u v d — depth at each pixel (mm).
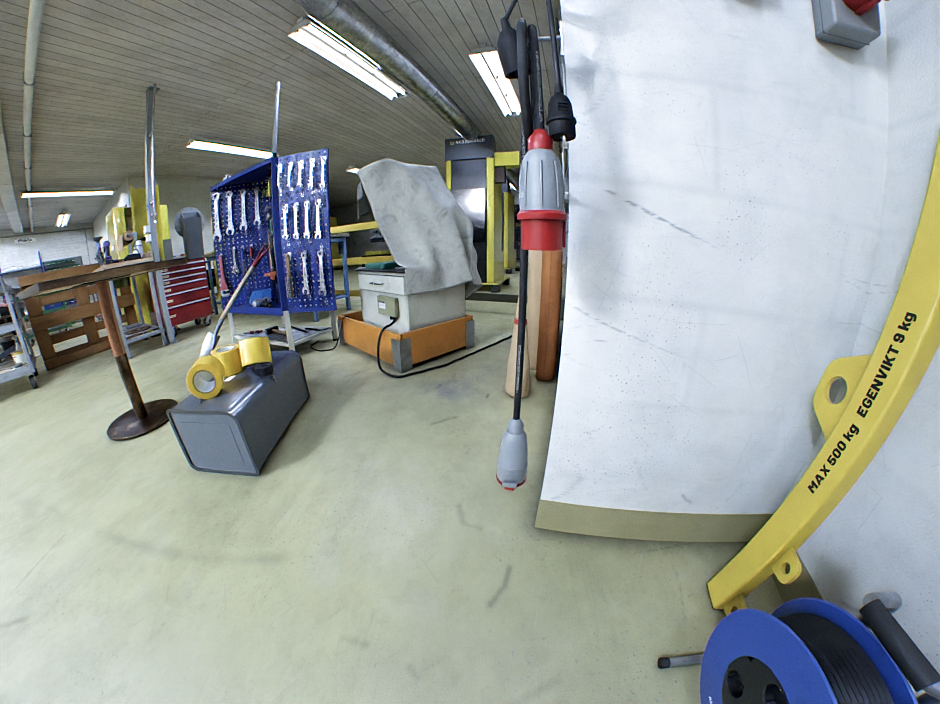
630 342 500
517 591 531
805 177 296
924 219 149
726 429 480
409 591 529
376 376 1619
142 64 1091
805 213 316
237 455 790
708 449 505
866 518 237
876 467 245
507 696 318
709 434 496
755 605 367
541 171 335
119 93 1238
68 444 701
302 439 1045
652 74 336
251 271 1884
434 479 889
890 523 192
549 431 1128
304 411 1241
